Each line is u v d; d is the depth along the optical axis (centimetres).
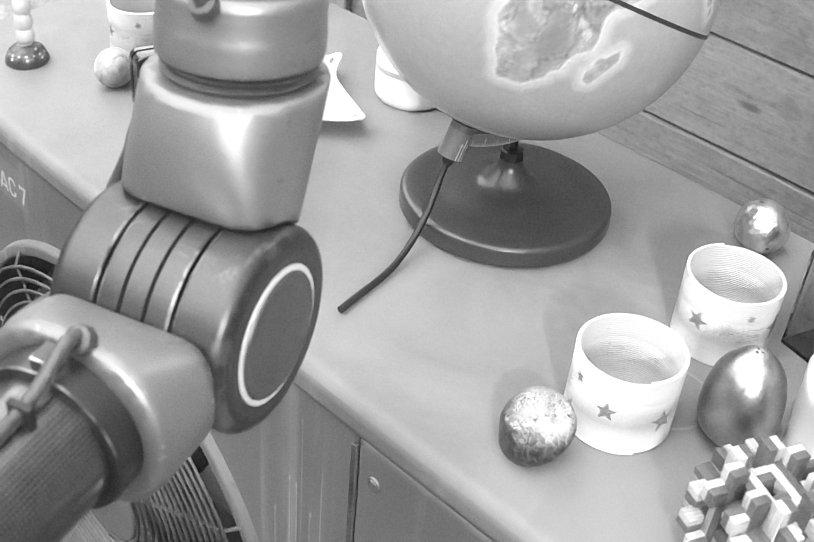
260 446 79.2
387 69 96.1
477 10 64.0
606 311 76.1
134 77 93.7
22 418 39.7
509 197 82.2
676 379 62.2
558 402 63.1
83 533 113.4
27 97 95.4
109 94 96.8
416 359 70.6
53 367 40.6
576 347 64.4
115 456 42.1
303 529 79.4
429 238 80.6
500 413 67.0
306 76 47.9
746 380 61.9
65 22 108.9
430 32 66.7
